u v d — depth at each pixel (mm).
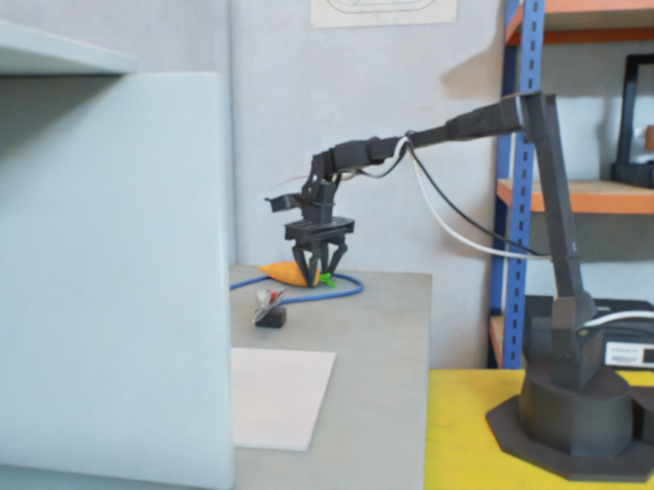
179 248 392
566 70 1565
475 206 1676
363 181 1726
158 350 410
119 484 429
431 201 1698
